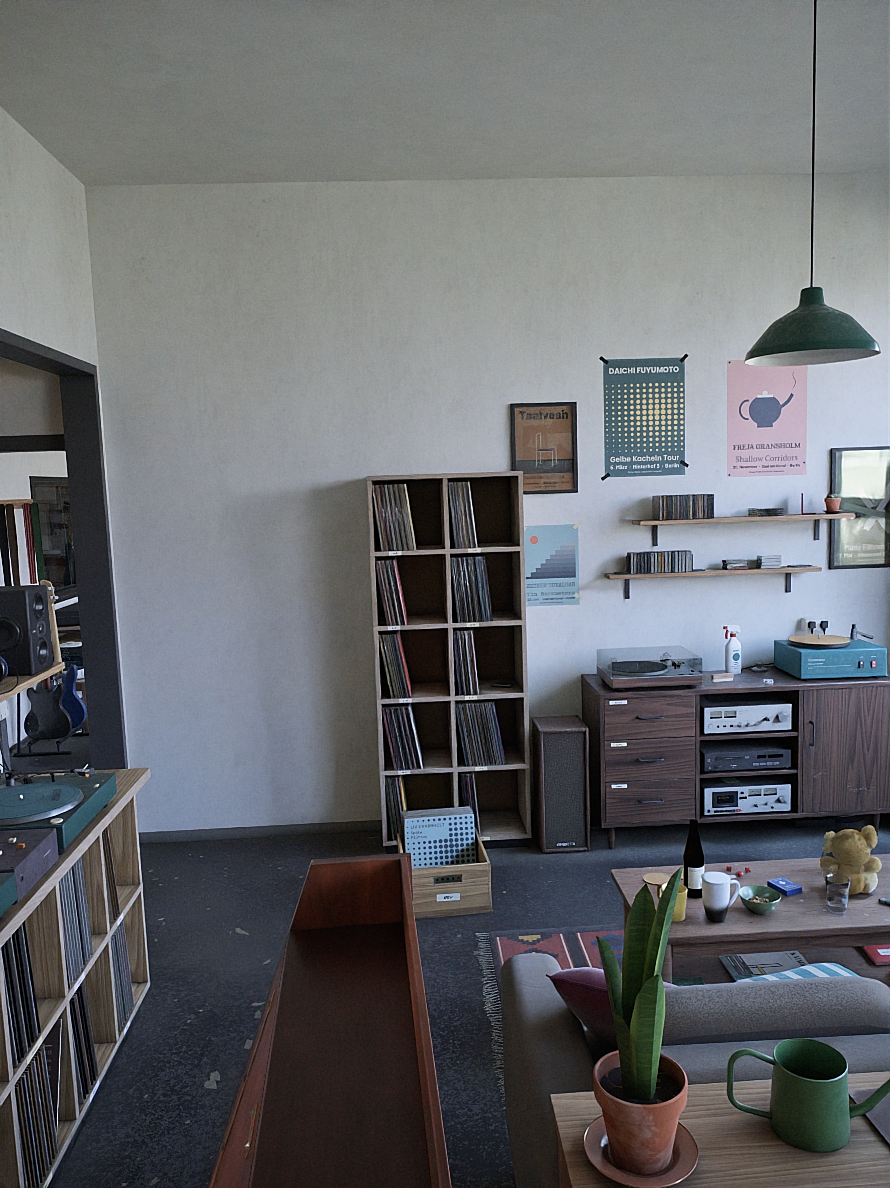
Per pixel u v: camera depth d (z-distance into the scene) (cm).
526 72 339.4
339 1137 100.0
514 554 465.8
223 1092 282.1
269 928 387.0
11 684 278.7
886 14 305.2
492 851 460.2
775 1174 136.6
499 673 485.3
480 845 411.8
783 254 468.7
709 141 415.4
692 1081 162.3
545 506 477.2
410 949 121.5
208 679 478.1
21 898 217.9
